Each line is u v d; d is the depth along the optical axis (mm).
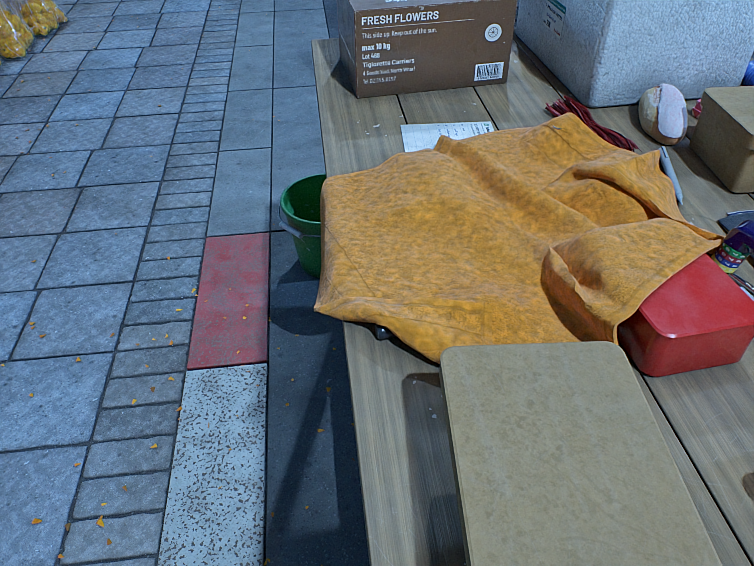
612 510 391
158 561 1243
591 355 491
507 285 685
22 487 1378
